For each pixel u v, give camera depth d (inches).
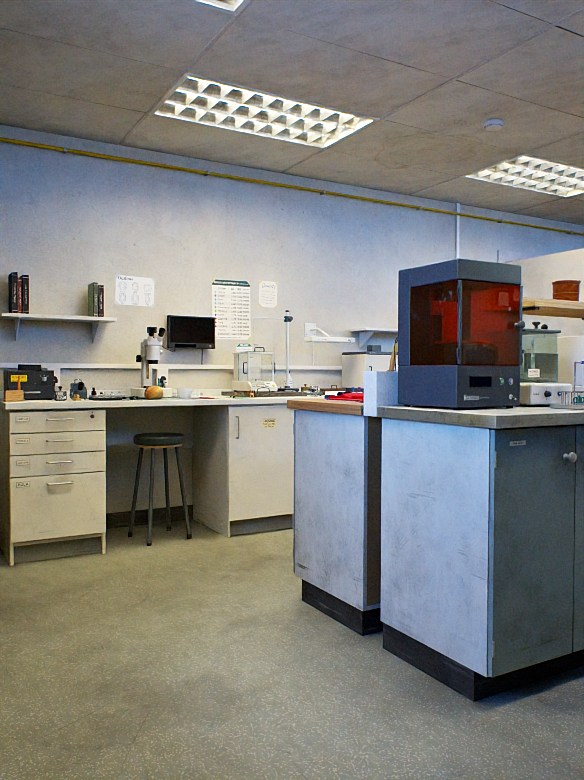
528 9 106.15
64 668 90.02
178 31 113.31
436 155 177.15
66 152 163.36
